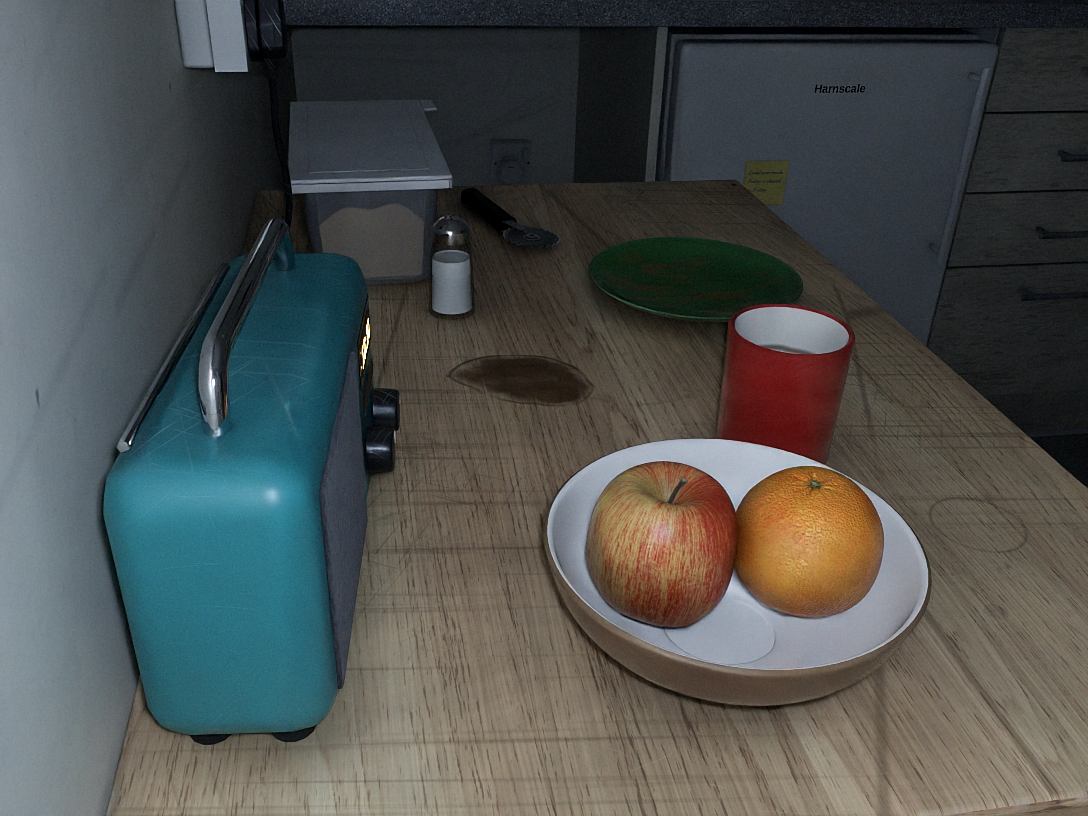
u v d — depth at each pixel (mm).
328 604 430
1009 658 528
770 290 935
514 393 764
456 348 830
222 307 434
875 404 767
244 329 493
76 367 437
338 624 441
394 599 555
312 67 2060
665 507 465
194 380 446
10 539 348
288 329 495
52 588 389
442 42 2079
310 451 411
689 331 873
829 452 685
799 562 468
